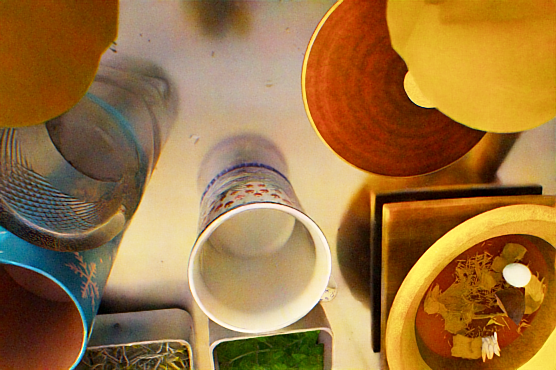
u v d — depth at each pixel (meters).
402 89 0.350
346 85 0.340
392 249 0.439
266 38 0.310
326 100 0.347
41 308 0.335
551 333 0.510
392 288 0.464
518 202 0.457
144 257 0.374
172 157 0.336
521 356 0.523
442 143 0.401
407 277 0.384
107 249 0.336
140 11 0.269
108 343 0.352
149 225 0.360
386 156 0.393
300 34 0.317
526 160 0.461
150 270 0.384
